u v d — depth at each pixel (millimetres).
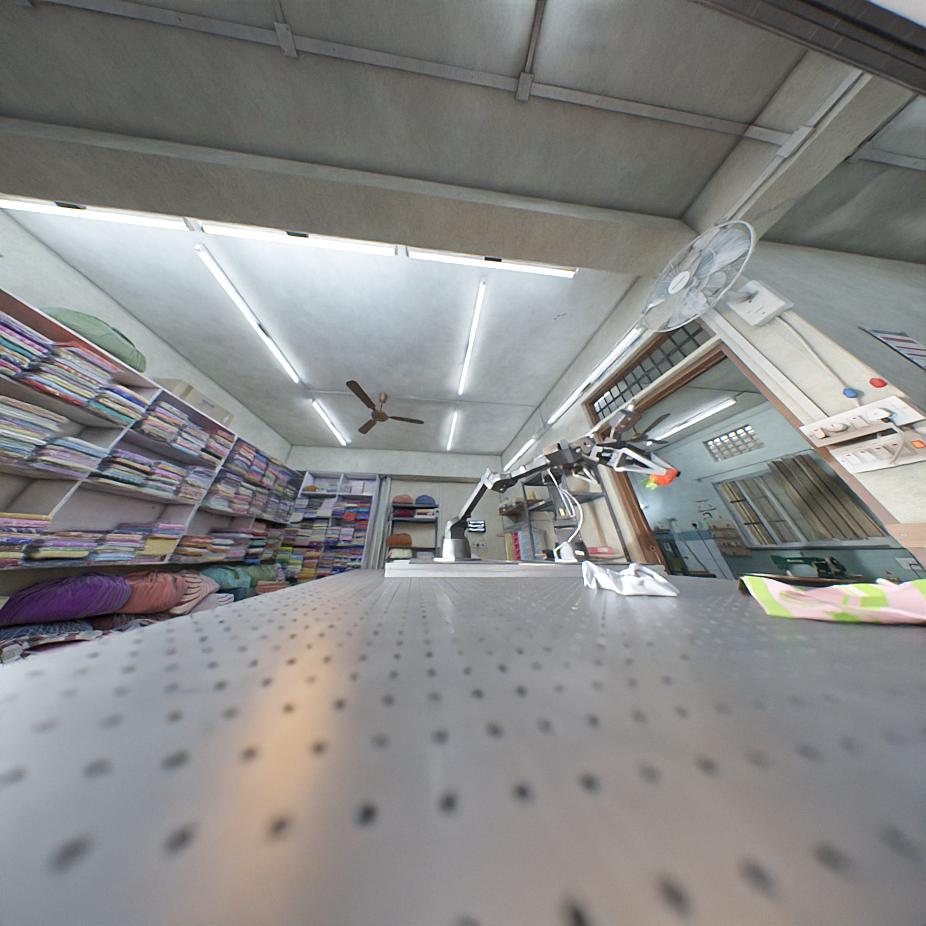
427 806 62
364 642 174
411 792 65
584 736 86
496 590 428
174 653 151
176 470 1947
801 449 2483
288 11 800
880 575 2019
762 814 61
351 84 924
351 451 4109
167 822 58
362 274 1555
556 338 1998
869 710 103
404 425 3395
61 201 1087
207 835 55
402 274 1552
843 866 52
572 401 2188
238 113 988
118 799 63
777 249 1290
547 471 1045
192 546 2095
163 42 851
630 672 134
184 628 200
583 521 1977
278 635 186
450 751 79
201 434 2167
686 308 986
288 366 2315
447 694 111
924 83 311
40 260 1410
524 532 2457
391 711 99
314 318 1853
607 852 53
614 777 71
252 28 822
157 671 129
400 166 1118
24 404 1198
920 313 1004
